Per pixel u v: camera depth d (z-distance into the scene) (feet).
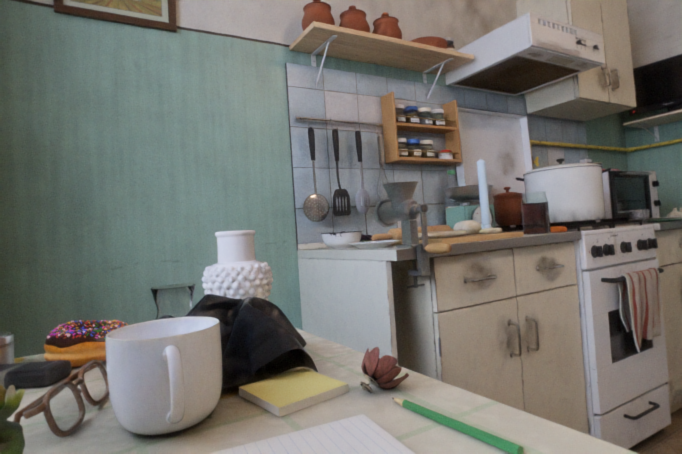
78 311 4.101
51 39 4.125
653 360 5.517
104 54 4.349
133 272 4.363
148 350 1.066
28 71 4.017
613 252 5.057
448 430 1.048
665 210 8.746
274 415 1.209
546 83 6.953
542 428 1.022
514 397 4.327
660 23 8.681
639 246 5.492
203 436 1.103
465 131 6.778
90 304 4.154
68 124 4.154
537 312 4.584
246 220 4.991
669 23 8.549
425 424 1.089
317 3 5.081
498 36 5.826
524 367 4.429
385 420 1.129
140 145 4.469
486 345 4.170
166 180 4.578
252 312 1.540
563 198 5.194
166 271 4.522
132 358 1.066
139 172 4.449
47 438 1.149
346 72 5.764
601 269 5.066
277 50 5.317
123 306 4.297
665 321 5.963
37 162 4.010
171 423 1.067
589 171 5.168
